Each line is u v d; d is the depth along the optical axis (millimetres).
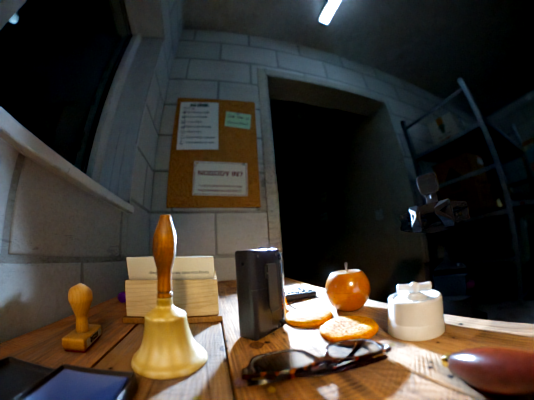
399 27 1156
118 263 508
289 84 1303
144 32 766
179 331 173
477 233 1462
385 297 1474
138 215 699
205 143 985
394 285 1397
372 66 1591
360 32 1259
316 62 1395
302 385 132
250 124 1077
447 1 831
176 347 162
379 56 1469
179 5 955
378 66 1583
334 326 230
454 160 1051
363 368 141
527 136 1526
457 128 1042
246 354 194
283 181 3963
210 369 162
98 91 673
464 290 391
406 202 1328
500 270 1006
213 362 176
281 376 140
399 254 1372
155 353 152
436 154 1243
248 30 1267
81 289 184
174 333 168
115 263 488
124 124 671
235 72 1172
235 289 601
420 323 165
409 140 1303
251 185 989
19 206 179
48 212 242
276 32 1296
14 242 166
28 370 85
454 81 1598
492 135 916
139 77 735
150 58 772
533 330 84
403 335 173
